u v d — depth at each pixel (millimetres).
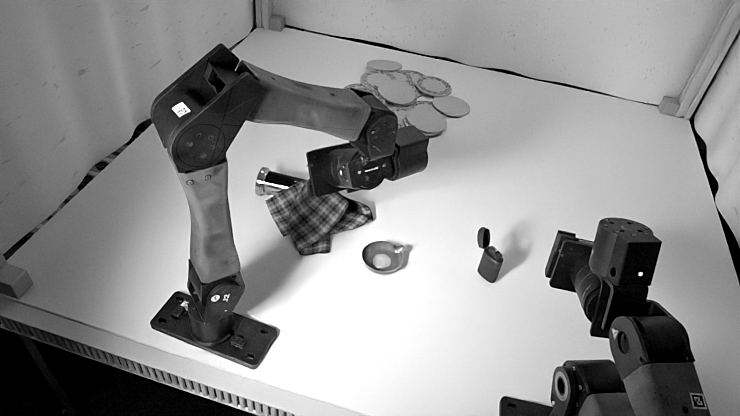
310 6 1622
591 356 874
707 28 1355
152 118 605
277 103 609
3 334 1394
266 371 807
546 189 1187
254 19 1663
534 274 997
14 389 1486
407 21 1570
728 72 1320
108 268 924
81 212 1017
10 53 831
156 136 1211
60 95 970
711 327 938
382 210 1092
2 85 829
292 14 1662
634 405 555
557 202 1157
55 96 954
